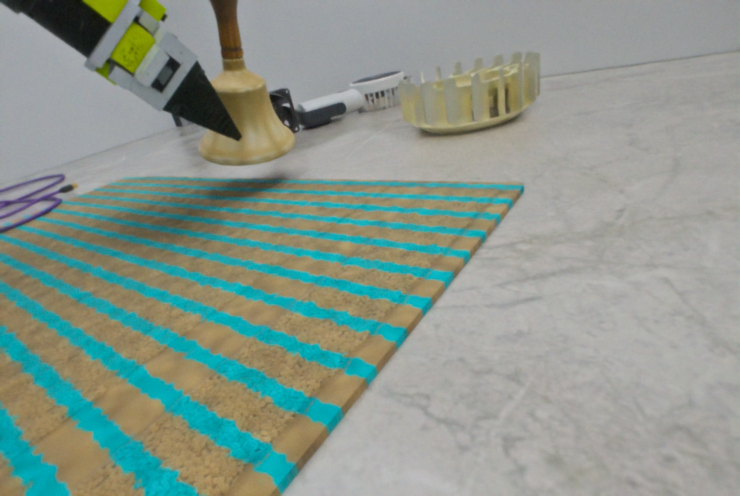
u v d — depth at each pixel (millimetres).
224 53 301
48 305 233
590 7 482
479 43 571
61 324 209
